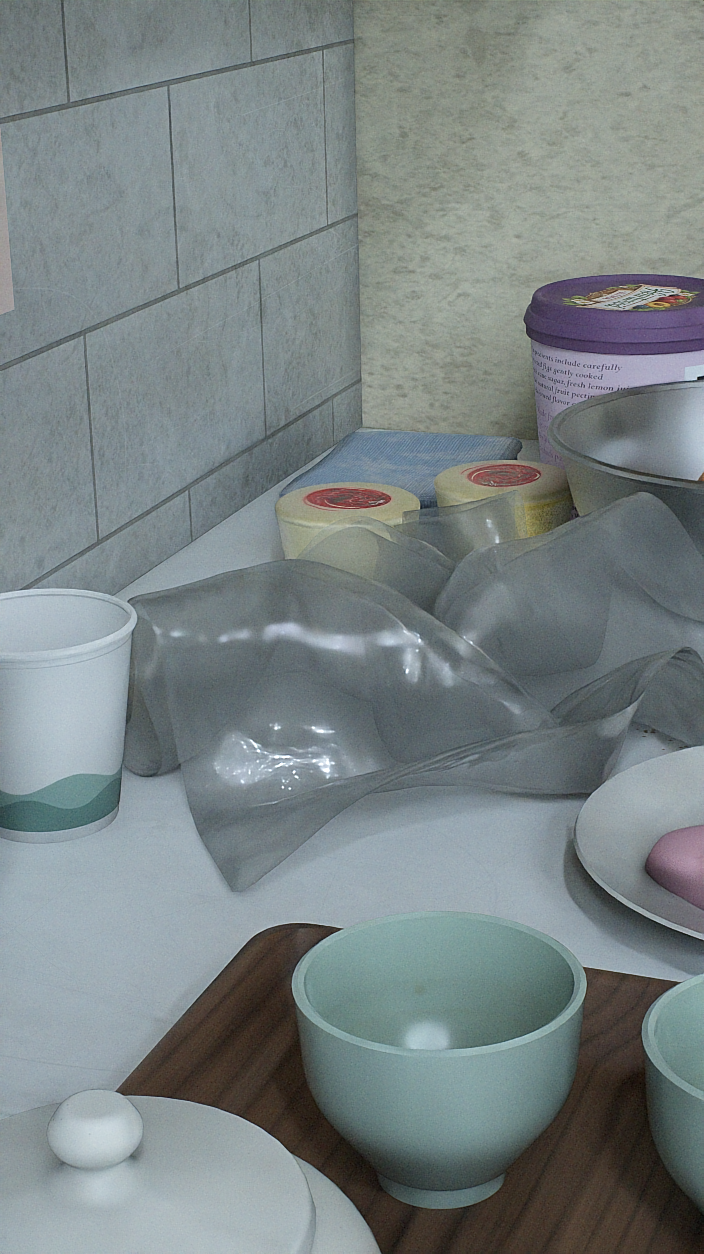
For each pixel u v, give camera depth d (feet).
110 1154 1.247
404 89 4.070
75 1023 2.100
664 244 3.985
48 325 3.057
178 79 3.369
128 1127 1.257
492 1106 1.670
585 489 3.091
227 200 3.587
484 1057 1.648
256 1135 1.356
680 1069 1.743
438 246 4.147
